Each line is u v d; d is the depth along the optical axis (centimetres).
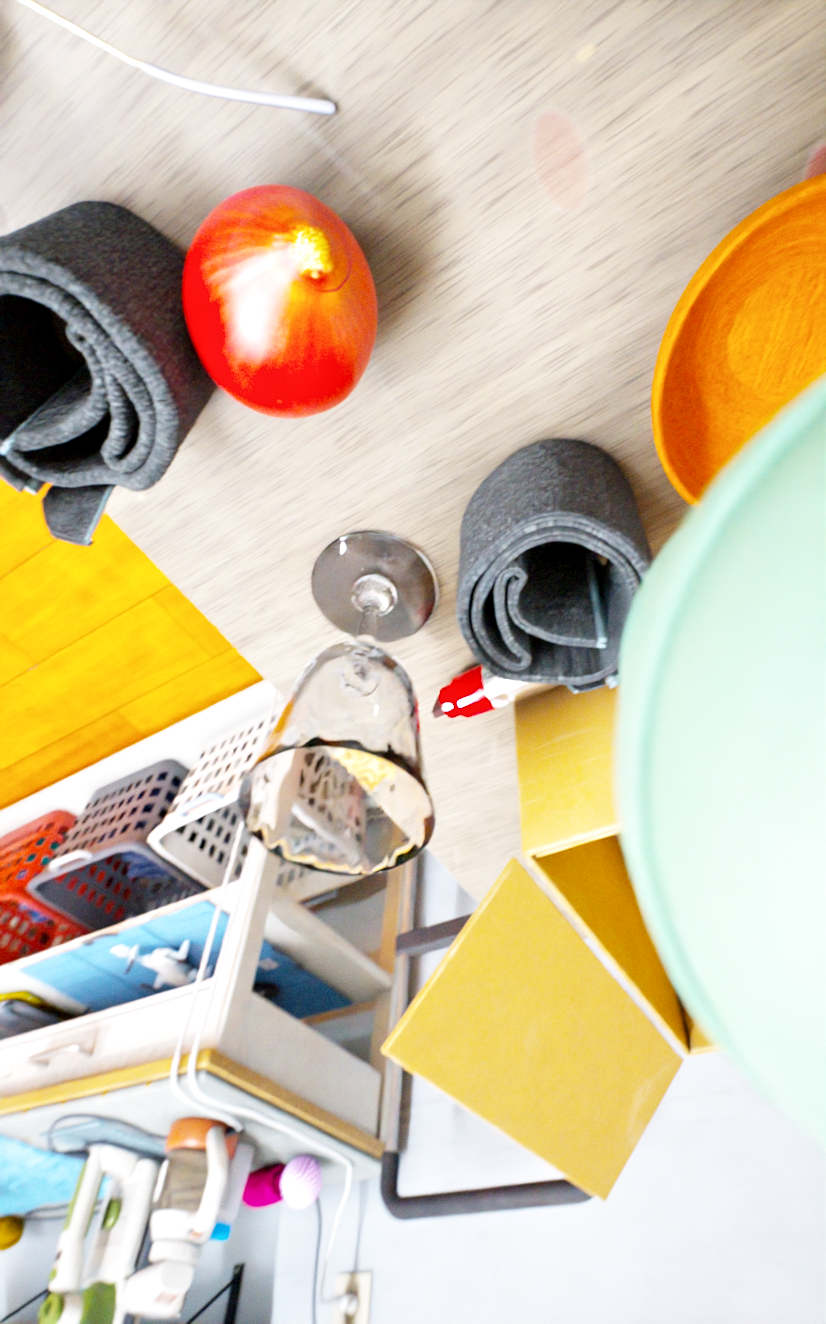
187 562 37.6
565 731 37.8
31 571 147.3
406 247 27.6
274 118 25.1
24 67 24.4
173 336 25.1
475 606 29.1
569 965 38.7
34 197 26.9
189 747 168.3
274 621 40.0
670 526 35.1
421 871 158.0
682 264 27.6
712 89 24.1
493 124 25.0
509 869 34.1
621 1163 47.0
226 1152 94.1
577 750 36.5
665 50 23.5
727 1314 85.5
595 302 28.6
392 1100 106.3
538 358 30.1
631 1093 45.9
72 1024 114.2
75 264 22.5
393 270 28.1
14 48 24.0
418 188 26.3
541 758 37.5
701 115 24.6
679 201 26.3
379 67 24.1
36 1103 103.3
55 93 24.8
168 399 24.1
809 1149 91.3
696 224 26.7
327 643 41.0
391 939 141.0
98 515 27.3
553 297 28.5
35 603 152.8
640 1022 44.7
